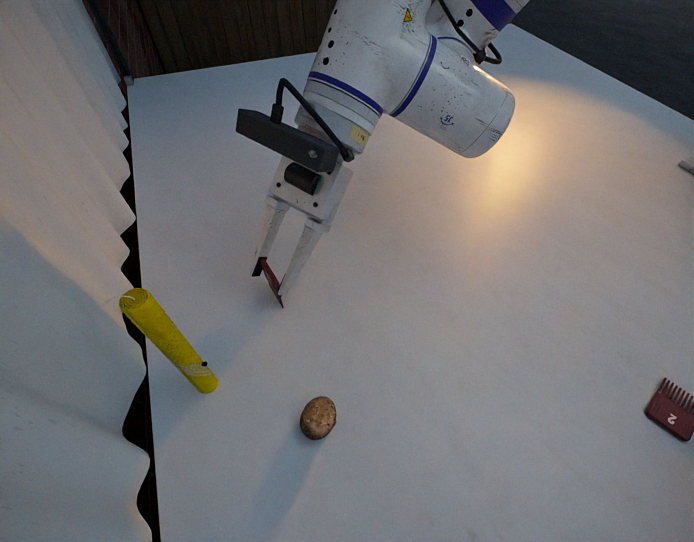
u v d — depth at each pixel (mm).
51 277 339
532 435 433
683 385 475
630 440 431
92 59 783
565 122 882
